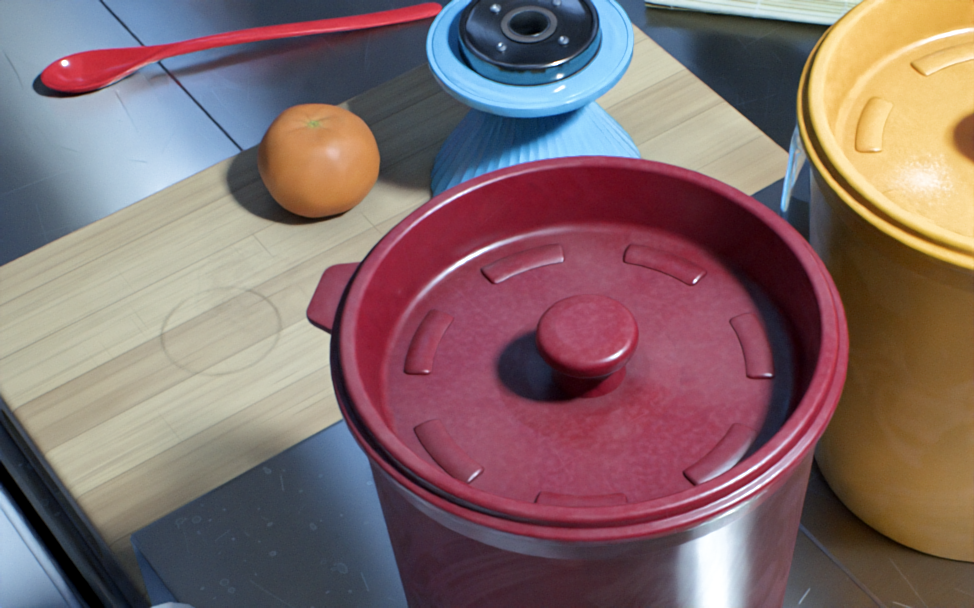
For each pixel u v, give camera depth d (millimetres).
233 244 1074
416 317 674
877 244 675
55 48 1253
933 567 791
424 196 1090
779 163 1092
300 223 1081
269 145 1054
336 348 640
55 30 1265
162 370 1019
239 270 1061
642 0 1254
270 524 821
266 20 1260
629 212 691
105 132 1201
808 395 612
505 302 676
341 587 799
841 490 805
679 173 676
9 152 1194
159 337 1034
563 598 625
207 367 1019
